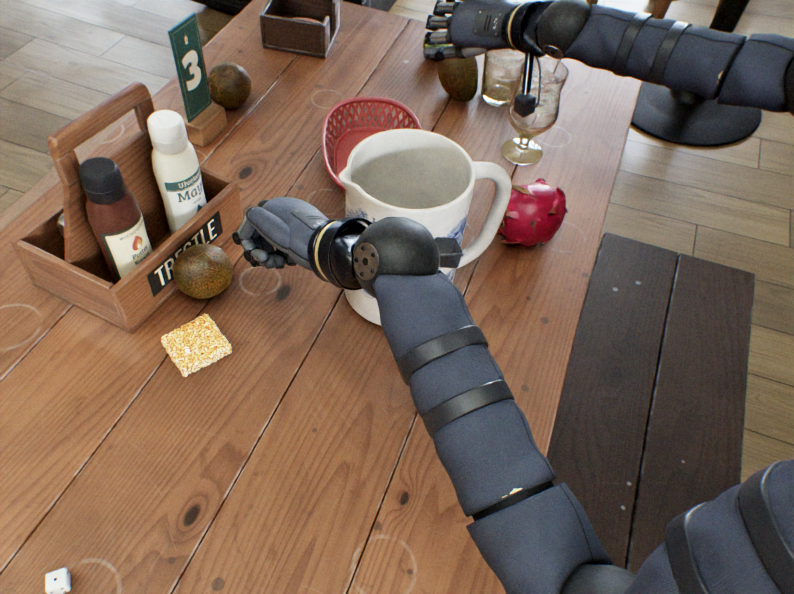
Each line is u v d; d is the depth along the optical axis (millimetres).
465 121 1216
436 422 495
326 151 1088
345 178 769
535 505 455
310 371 857
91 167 766
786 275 2057
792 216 2224
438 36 1039
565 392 1215
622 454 1144
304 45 1306
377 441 799
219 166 1101
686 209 2226
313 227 624
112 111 797
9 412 803
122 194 788
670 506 1092
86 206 792
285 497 750
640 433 1171
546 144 1184
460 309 523
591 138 1200
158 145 837
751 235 2161
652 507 1089
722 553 347
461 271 981
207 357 844
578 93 1286
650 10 3040
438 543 727
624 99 1279
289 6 1380
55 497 742
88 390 825
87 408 810
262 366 858
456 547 726
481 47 1008
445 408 489
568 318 935
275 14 1350
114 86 2488
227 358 863
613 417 1188
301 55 1322
